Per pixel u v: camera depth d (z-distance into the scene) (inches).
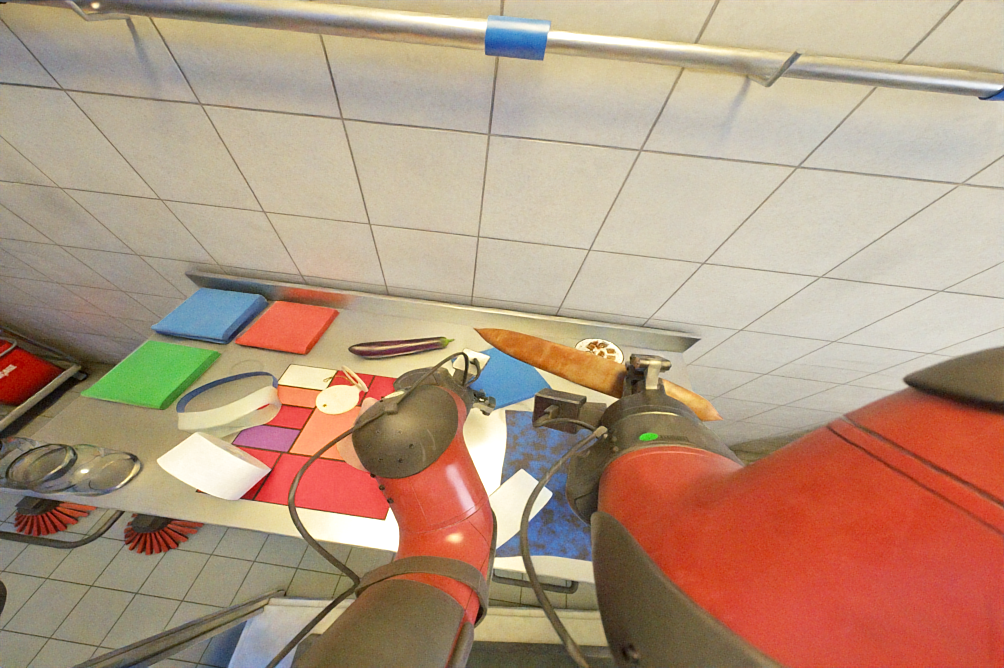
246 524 20.55
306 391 27.05
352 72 16.29
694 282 25.55
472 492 11.43
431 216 23.35
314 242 27.25
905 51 13.15
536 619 39.06
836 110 15.08
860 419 4.08
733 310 27.75
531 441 25.31
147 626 40.61
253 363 28.69
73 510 47.35
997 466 2.93
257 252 29.34
